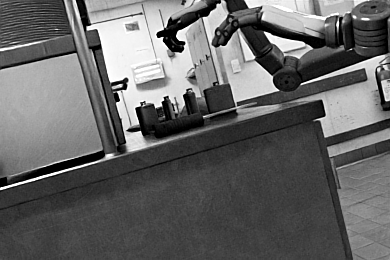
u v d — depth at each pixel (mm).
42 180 752
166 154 795
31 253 765
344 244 898
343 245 898
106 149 794
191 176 820
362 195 2946
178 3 6478
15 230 759
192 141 804
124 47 6333
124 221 797
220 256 835
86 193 782
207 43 3919
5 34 802
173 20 1388
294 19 761
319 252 877
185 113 1587
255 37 1490
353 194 3020
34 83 815
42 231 768
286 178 859
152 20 6406
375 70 3859
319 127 881
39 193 752
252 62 3728
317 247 876
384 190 2926
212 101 1308
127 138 1443
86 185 782
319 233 876
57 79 823
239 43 3701
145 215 804
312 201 871
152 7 6402
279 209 858
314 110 852
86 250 784
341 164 3908
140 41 6378
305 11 3816
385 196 2800
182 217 819
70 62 827
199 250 827
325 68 1491
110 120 844
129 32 6335
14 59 799
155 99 6442
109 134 795
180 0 6483
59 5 865
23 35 809
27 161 815
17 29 806
